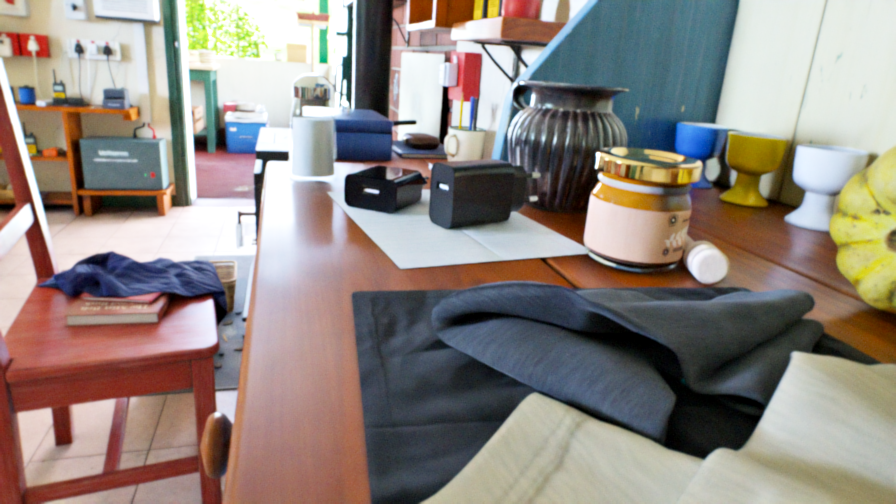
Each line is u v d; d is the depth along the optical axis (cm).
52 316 114.8
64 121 311.8
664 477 15.1
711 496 14.2
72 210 338.0
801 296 24.7
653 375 19.2
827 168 44.2
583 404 18.4
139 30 325.7
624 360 19.7
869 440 16.6
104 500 129.7
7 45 307.0
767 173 52.2
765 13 56.6
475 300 22.1
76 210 326.6
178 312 120.5
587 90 41.7
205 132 557.0
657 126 61.8
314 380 19.8
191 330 113.4
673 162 31.1
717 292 30.6
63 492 106.3
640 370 19.2
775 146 50.7
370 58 184.4
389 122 129.1
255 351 21.4
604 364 19.2
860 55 47.3
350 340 22.7
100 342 106.5
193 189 372.9
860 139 47.5
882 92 45.7
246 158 531.6
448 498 14.2
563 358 19.6
